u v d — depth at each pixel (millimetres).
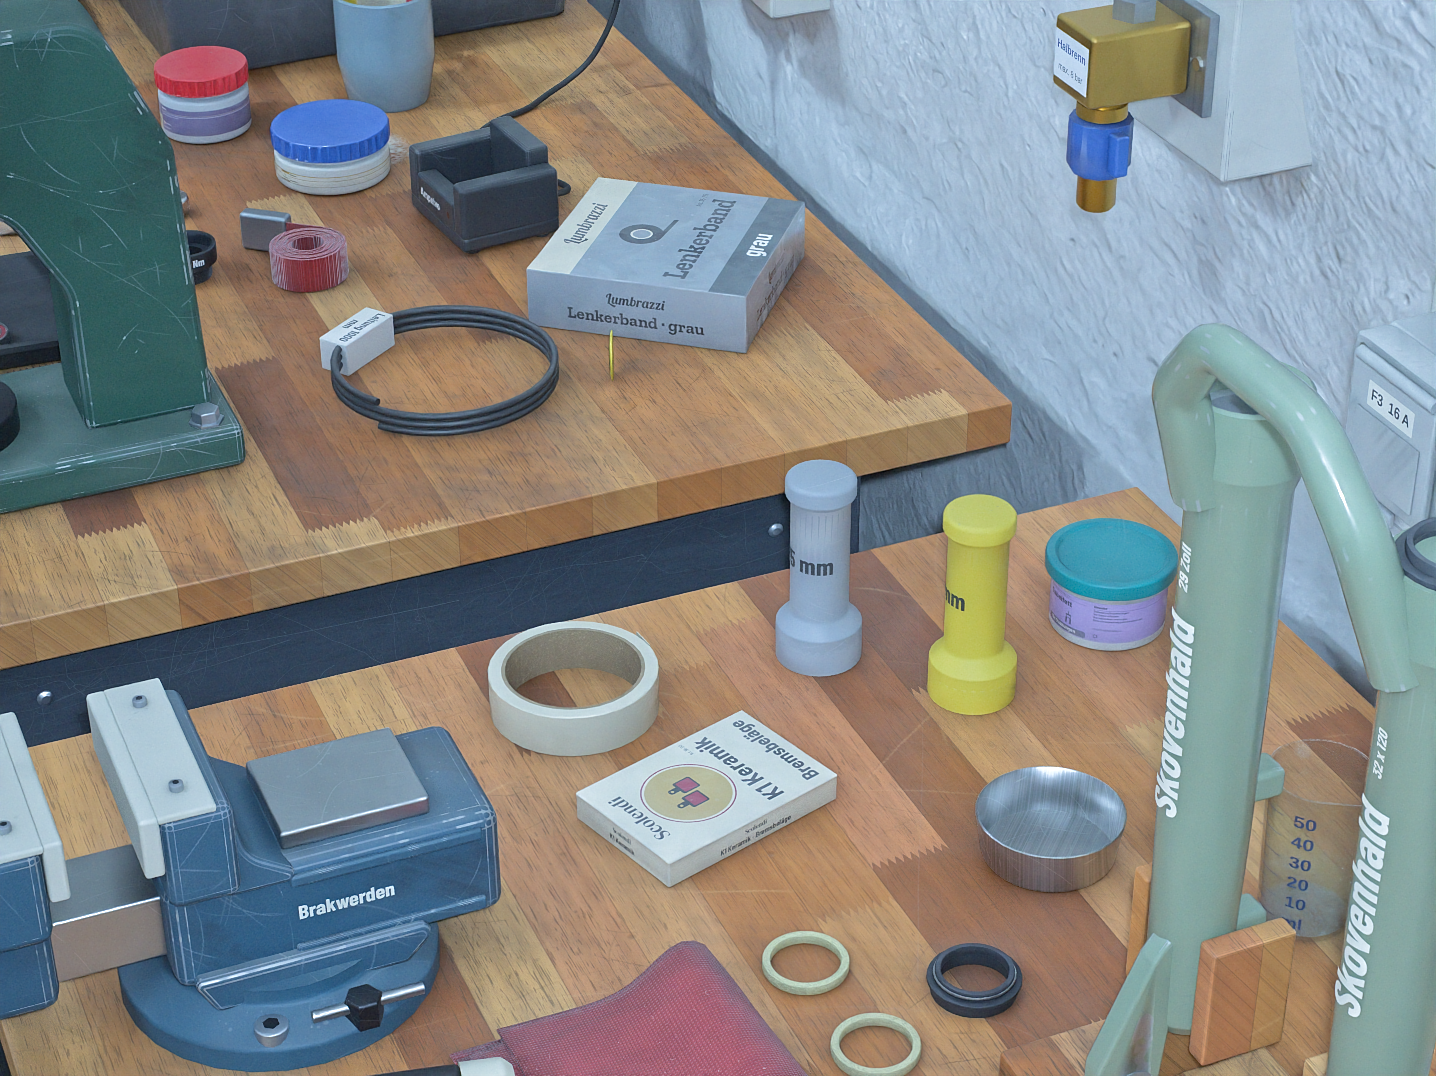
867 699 1500
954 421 1763
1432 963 1004
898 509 2251
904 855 1386
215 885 1218
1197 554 1061
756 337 1849
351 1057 1264
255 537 1641
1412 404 1279
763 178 2060
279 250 1907
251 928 1251
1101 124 1458
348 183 2033
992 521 1439
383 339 1828
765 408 1768
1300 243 1531
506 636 1552
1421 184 1374
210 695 1679
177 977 1254
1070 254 1820
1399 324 1321
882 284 1914
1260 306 1609
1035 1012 1288
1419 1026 1020
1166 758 1116
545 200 1959
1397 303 1458
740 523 1775
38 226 1613
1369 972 1011
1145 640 1539
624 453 1721
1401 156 1379
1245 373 943
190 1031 1257
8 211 1601
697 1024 1250
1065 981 1306
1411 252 1426
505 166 1991
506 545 1673
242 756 1458
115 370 1678
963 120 1919
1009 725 1479
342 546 1632
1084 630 1533
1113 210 1746
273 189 2048
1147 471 1818
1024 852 1346
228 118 2111
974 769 1446
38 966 1219
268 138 2126
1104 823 1396
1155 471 1808
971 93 1885
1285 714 1486
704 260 1851
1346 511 914
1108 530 1562
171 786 1201
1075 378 1885
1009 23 1785
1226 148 1448
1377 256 1458
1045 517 1656
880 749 1461
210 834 1204
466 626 1729
